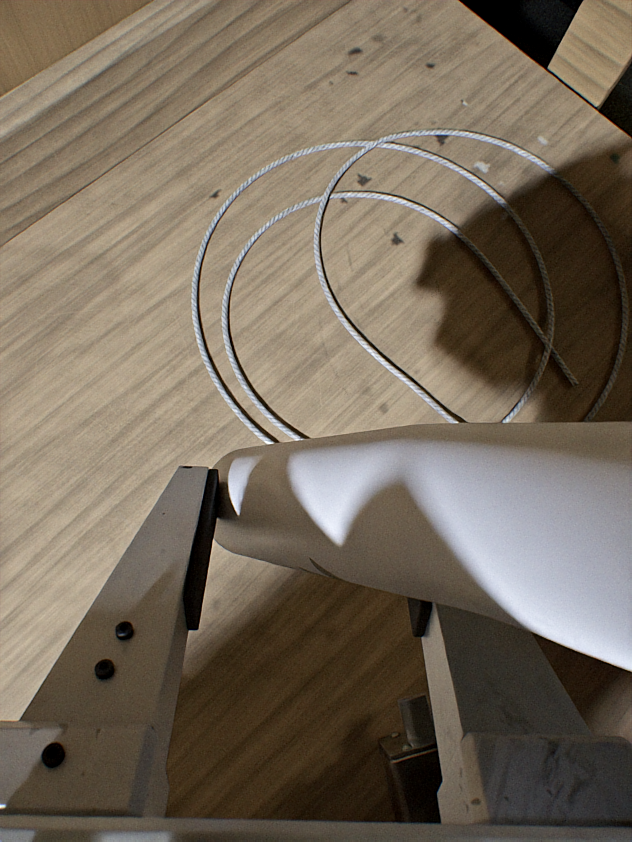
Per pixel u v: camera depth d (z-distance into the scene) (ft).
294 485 0.317
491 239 1.110
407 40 1.233
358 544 0.265
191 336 1.018
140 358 1.001
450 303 1.067
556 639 0.167
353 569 0.281
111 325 1.015
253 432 0.971
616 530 0.167
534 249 1.099
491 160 1.161
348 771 0.847
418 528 0.225
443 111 1.187
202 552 0.349
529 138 1.182
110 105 0.987
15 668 0.857
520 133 1.184
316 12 1.195
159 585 0.322
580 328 1.069
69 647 0.289
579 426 0.223
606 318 1.078
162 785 0.269
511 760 0.249
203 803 0.824
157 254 1.058
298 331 1.033
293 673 0.878
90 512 0.925
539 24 5.041
